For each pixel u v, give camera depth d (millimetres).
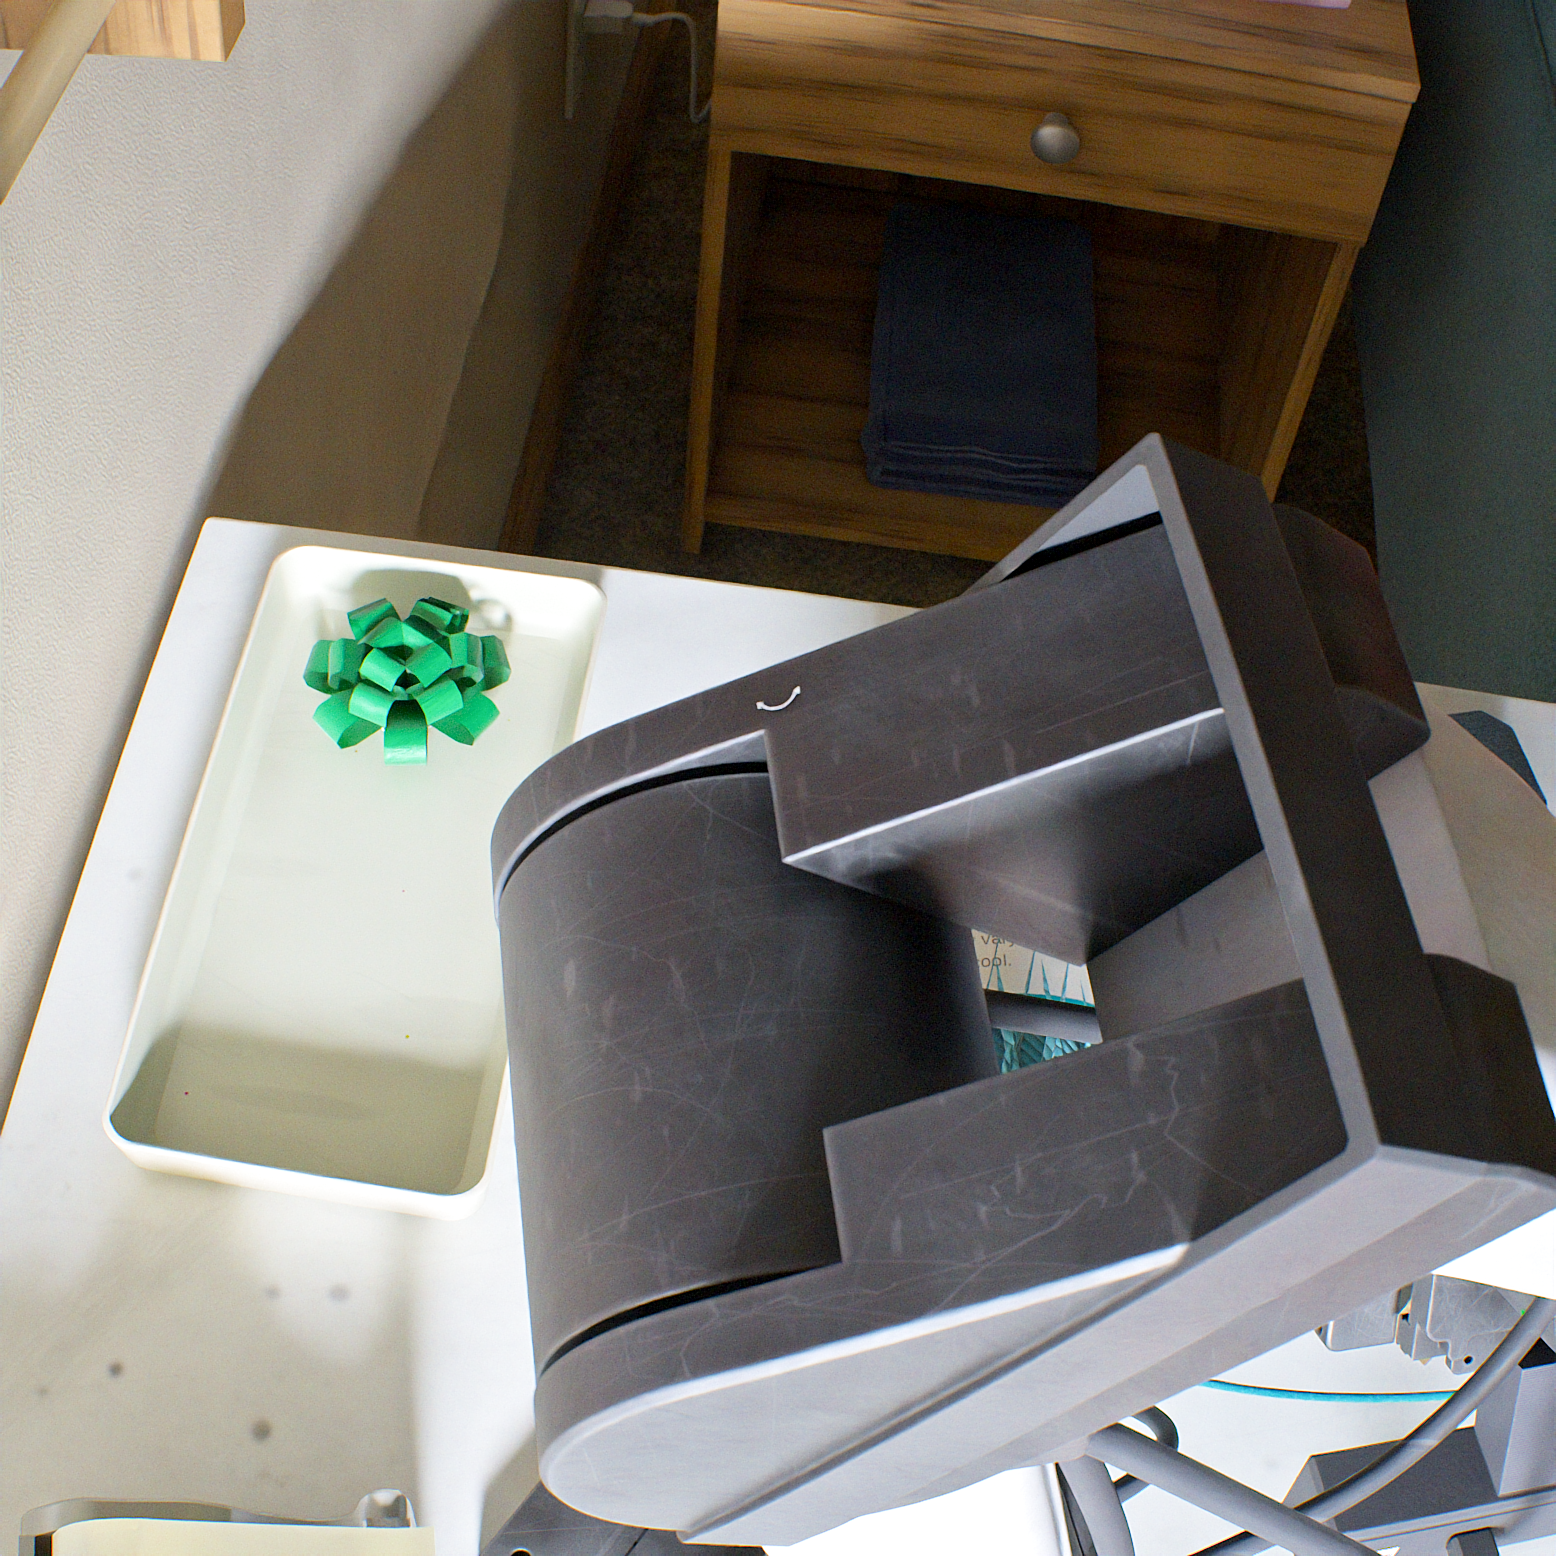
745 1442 252
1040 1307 227
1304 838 224
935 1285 230
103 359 715
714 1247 244
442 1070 694
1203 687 253
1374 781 266
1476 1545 543
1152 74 1371
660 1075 257
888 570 1835
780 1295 236
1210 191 1443
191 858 711
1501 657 1308
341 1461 620
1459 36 1532
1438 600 1469
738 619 811
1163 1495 634
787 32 1378
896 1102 257
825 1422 249
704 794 277
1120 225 2030
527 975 279
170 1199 663
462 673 766
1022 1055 630
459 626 789
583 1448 247
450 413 1405
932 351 1812
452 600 795
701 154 2127
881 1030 262
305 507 1047
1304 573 259
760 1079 254
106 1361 630
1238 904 277
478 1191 648
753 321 1913
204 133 781
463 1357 643
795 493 1800
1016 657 265
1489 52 1452
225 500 901
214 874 726
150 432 782
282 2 849
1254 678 236
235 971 707
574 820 285
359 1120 681
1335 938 218
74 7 428
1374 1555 330
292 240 938
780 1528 279
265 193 880
